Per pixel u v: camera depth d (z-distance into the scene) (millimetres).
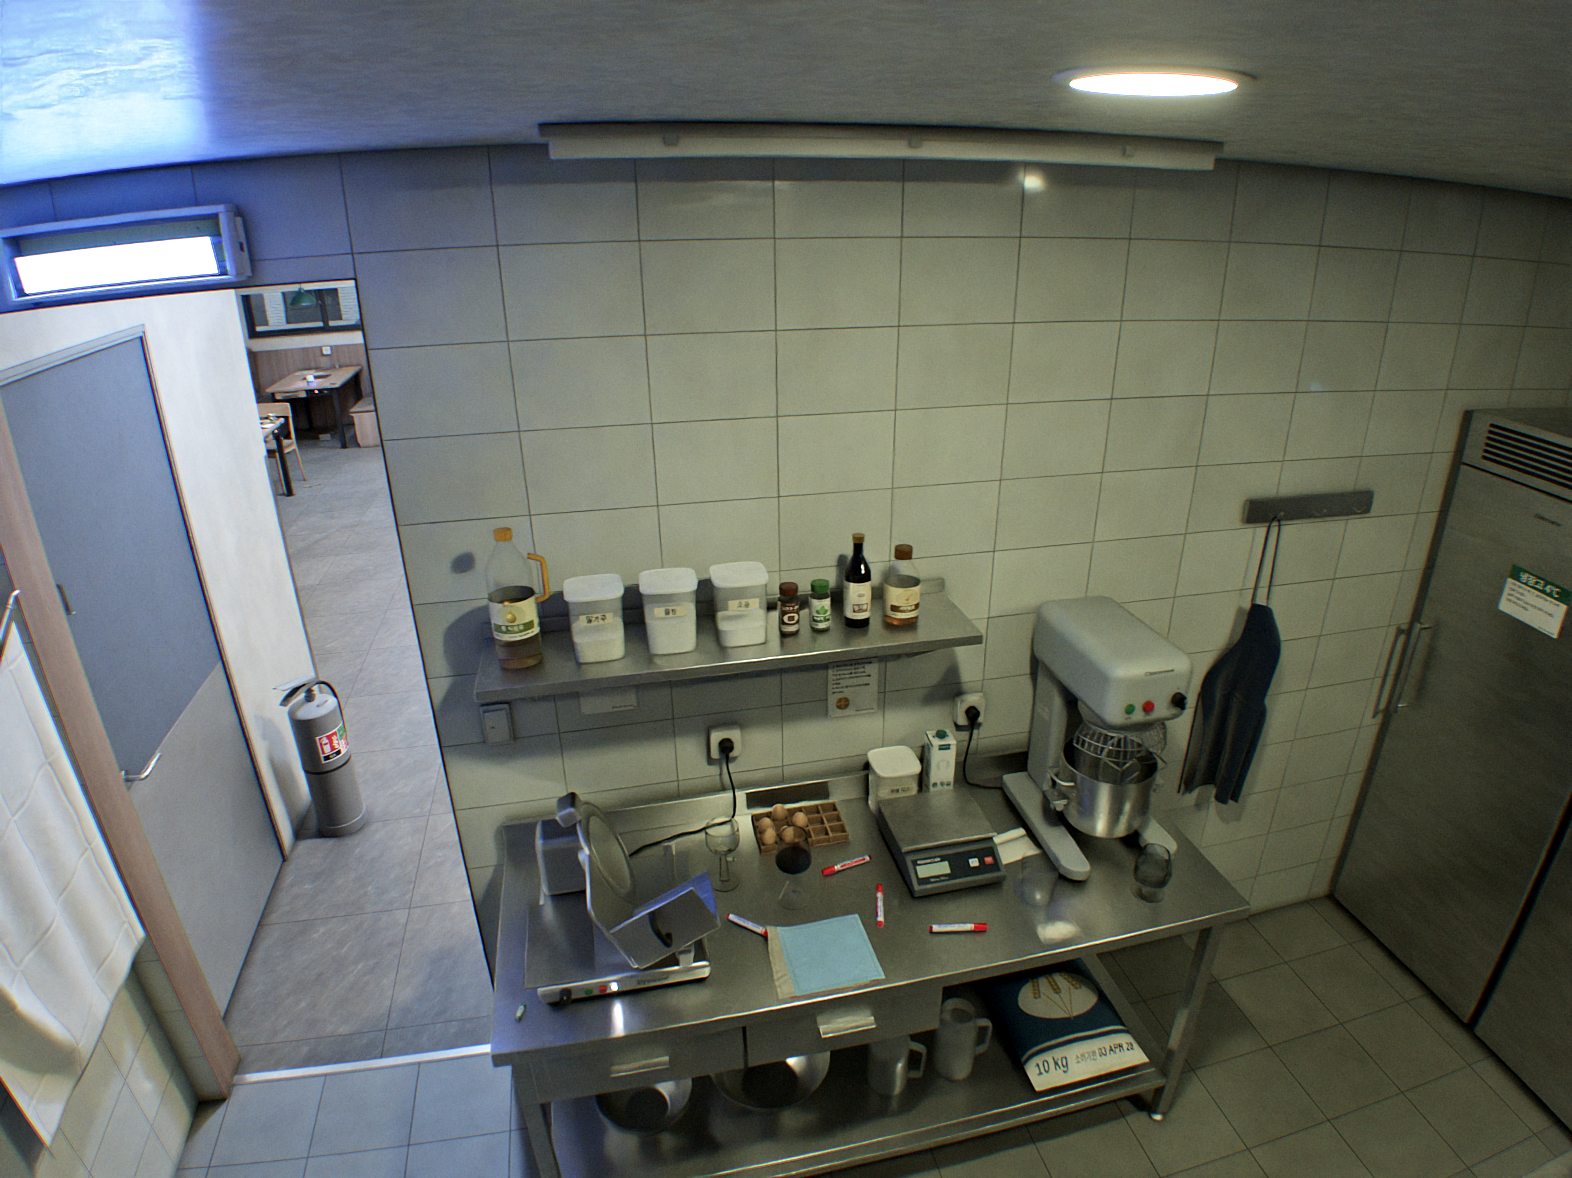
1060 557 2492
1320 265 2324
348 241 1783
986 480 2344
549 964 1944
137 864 2278
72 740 2042
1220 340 2342
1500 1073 2595
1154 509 2502
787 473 2207
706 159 1886
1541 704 2442
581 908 2105
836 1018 1995
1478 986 2691
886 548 2353
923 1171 2437
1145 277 2223
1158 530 2534
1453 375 2575
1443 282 2437
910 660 2510
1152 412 2380
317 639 5530
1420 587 2882
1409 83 762
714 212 1933
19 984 1689
